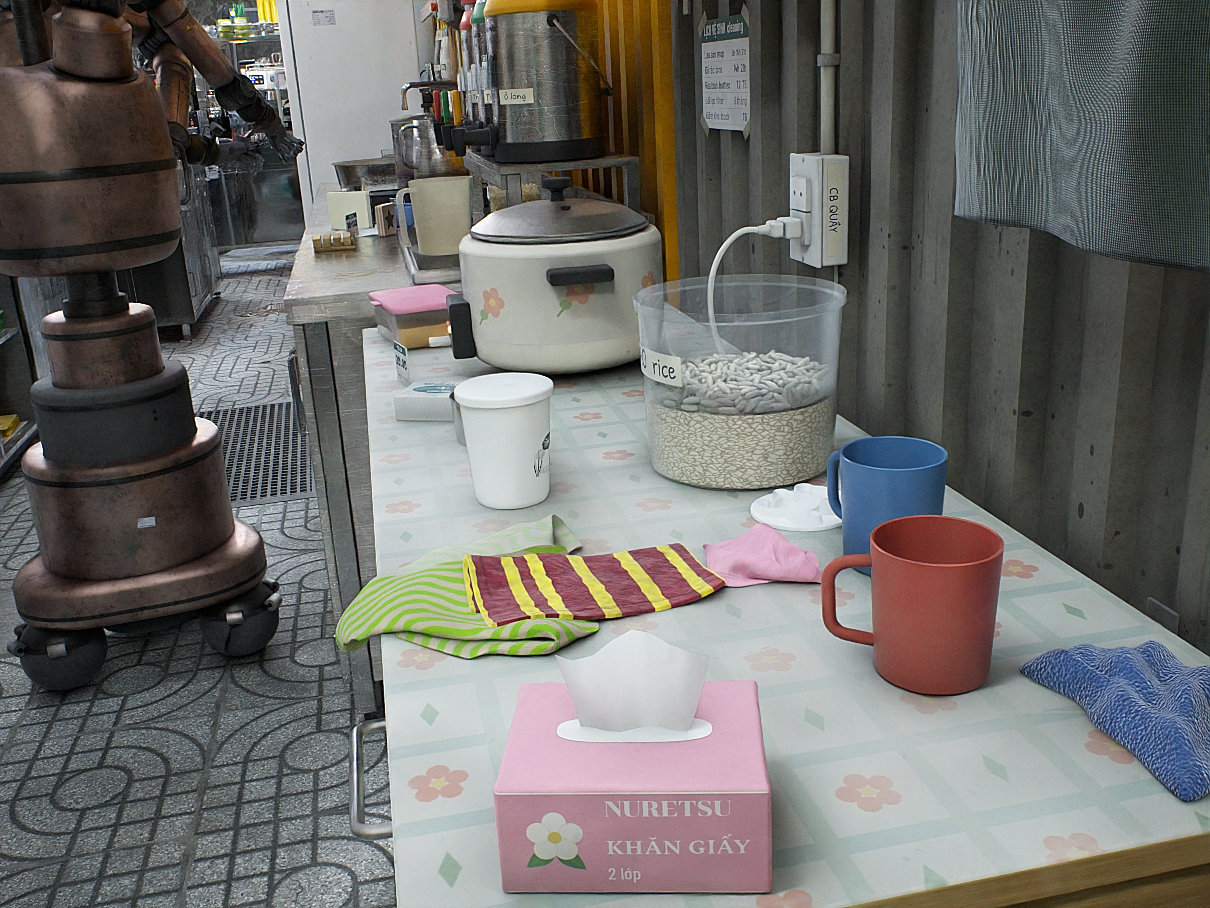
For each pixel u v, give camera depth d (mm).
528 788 520
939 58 1005
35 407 2244
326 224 2919
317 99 5054
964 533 718
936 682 681
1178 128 585
